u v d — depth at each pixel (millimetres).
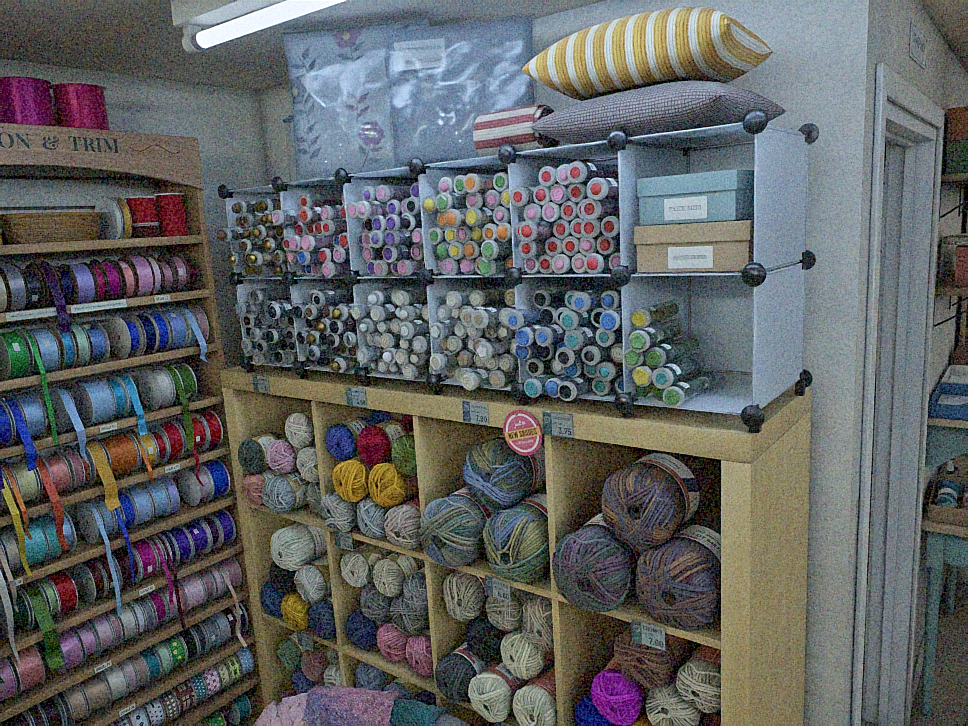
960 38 2212
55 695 1837
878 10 1393
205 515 2180
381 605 1870
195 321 2034
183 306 2060
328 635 1987
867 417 1532
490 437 1857
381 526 1762
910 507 2422
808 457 1498
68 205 1911
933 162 2207
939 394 2675
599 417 1342
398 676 1845
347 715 1578
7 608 1660
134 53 1809
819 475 1525
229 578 2181
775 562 1347
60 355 1782
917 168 2232
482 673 1660
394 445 1717
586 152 1414
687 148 1436
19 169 1814
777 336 1252
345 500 1825
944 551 2505
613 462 1645
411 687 1910
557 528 1465
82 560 1814
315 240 1694
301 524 2055
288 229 1800
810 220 1443
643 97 1182
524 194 1349
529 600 1578
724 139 1324
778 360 1267
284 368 2033
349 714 1579
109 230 1885
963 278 2362
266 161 2405
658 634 1351
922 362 2323
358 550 1922
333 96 1654
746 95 1198
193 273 2040
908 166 2235
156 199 1978
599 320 1333
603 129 1242
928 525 2484
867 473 1558
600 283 1630
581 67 1224
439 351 1590
